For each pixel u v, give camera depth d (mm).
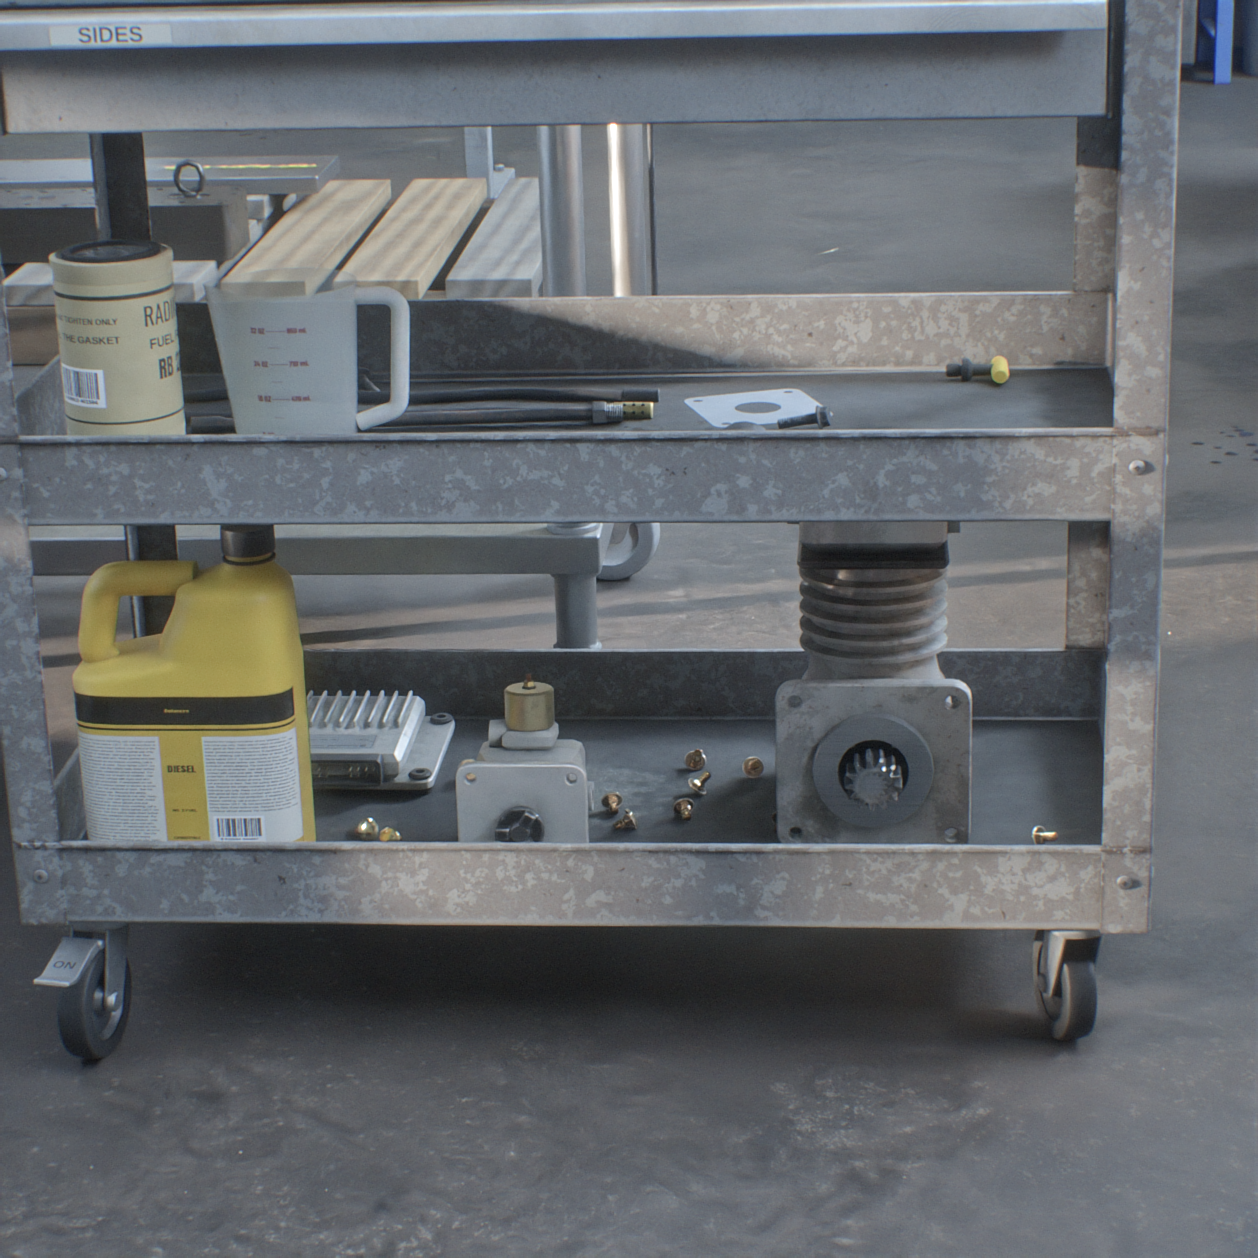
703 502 2284
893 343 2710
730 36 2163
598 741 2800
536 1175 2292
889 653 2532
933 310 2696
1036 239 5598
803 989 2587
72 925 2481
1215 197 5936
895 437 2254
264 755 2459
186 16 2163
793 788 2522
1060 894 2371
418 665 2854
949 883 2376
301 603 3648
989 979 2595
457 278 4768
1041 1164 2285
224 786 2469
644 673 2838
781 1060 2462
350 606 3631
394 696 2800
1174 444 4215
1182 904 2732
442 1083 2441
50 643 3532
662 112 2186
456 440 2283
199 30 2163
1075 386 2640
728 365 2729
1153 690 2303
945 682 2488
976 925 2386
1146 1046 2466
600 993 2591
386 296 2419
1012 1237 2184
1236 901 2735
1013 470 2256
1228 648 3392
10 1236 2228
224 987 2625
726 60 2169
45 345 4858
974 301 2690
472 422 2563
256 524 2321
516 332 2735
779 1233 2200
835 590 2530
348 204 5403
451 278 4770
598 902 2406
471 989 2606
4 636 2366
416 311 2736
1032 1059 2450
